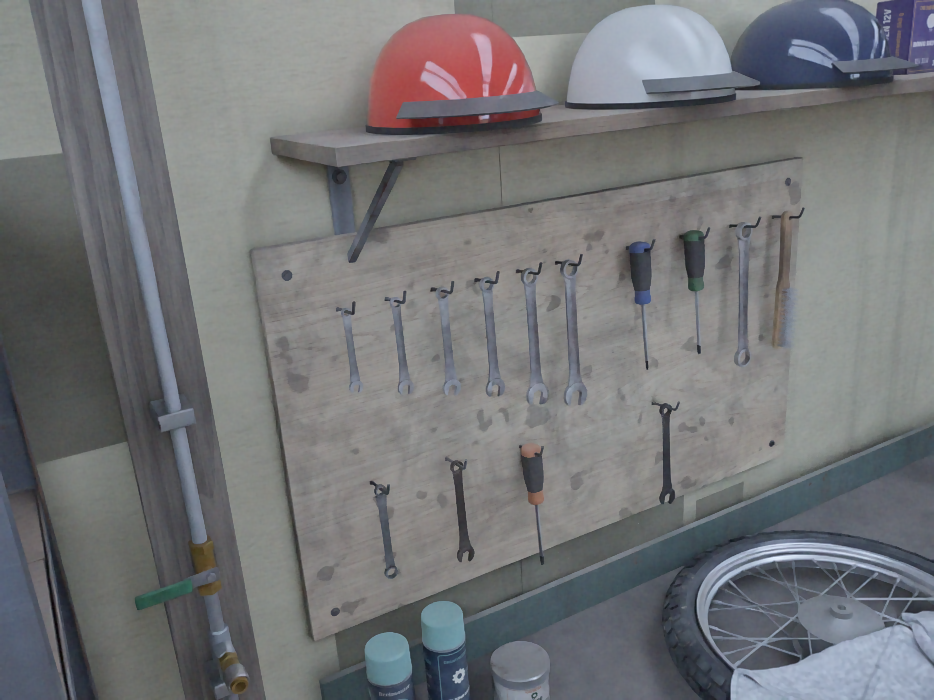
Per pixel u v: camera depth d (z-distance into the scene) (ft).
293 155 3.270
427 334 4.086
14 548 1.412
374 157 2.943
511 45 3.157
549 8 4.017
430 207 3.979
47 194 3.160
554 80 4.136
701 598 4.713
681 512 5.475
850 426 6.173
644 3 4.282
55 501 3.471
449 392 4.240
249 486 3.890
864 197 5.563
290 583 4.138
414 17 3.694
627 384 4.847
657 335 4.864
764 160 5.007
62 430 3.411
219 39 3.319
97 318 3.365
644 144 4.522
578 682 4.473
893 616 4.801
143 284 2.865
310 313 3.753
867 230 5.670
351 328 3.748
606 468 4.941
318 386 3.867
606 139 4.387
